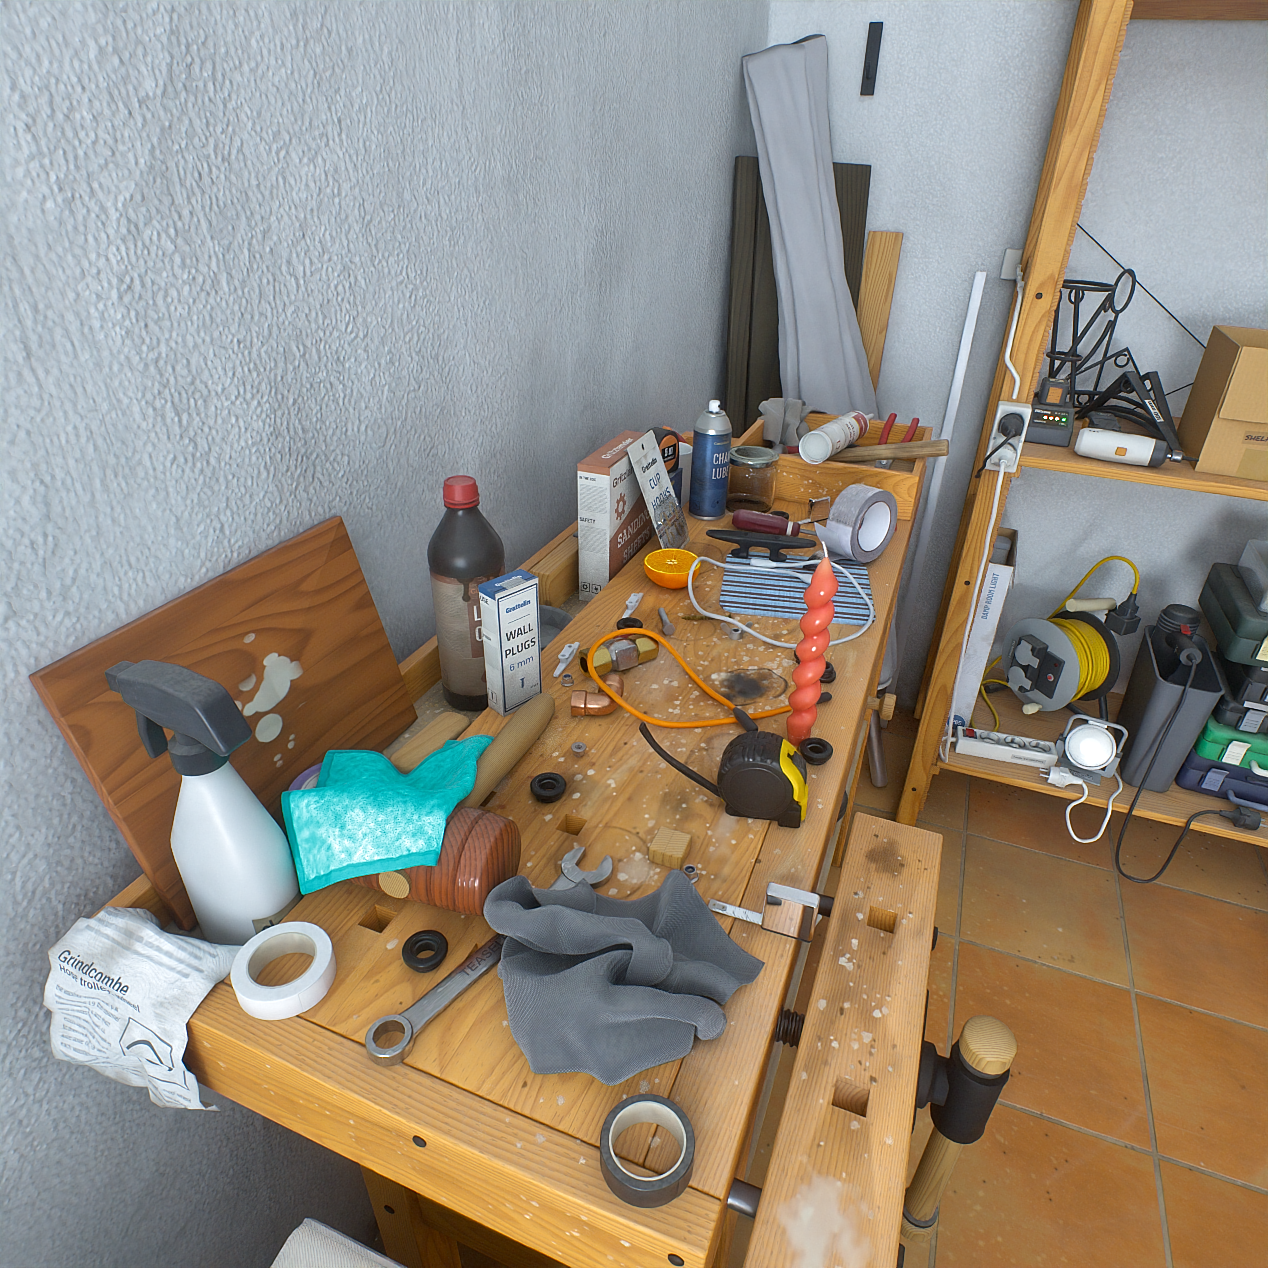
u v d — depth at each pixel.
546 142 0.983
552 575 1.032
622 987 0.466
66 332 0.499
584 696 0.778
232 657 0.650
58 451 0.510
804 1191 0.428
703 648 0.907
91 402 0.523
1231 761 1.602
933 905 0.599
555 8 0.930
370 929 0.587
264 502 0.682
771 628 0.950
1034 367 1.352
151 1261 0.735
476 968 0.533
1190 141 1.528
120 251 0.519
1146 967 1.571
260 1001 0.495
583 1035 0.455
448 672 0.850
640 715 0.773
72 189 0.483
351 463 0.776
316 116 0.645
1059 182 1.222
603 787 0.702
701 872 0.621
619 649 0.838
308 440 0.719
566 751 0.743
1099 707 1.862
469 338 0.915
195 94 0.547
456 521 0.777
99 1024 0.532
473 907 0.547
